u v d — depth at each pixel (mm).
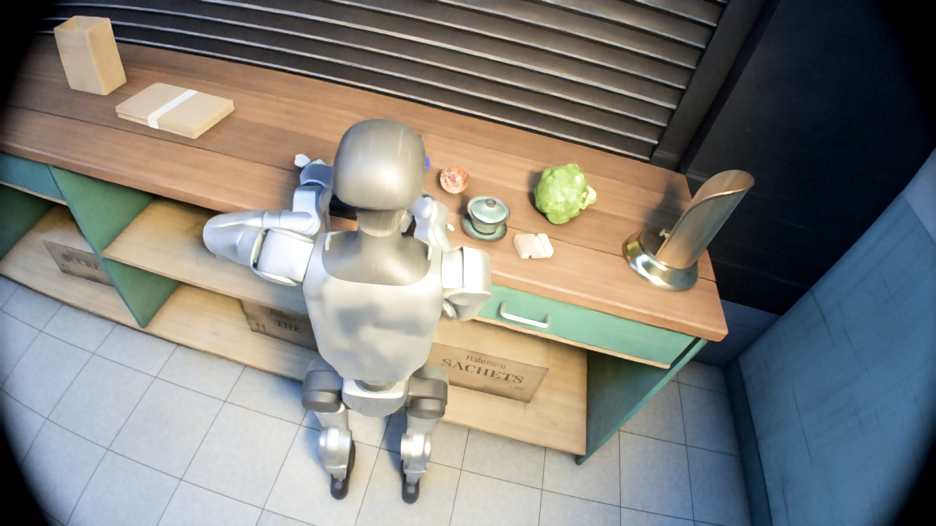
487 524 1405
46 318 1573
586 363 1783
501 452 1583
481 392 1615
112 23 1440
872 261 1305
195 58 1362
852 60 1019
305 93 1303
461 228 1004
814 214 1365
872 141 1151
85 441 1312
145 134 1048
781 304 1670
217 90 1241
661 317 928
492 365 1467
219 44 1463
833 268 1483
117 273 1337
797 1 964
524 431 1539
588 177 1246
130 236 1308
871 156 1183
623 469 1610
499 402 1599
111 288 1617
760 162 1287
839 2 934
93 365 1498
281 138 1124
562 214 1021
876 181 1231
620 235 1089
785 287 1606
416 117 1310
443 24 1287
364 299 606
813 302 1549
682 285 983
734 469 1672
